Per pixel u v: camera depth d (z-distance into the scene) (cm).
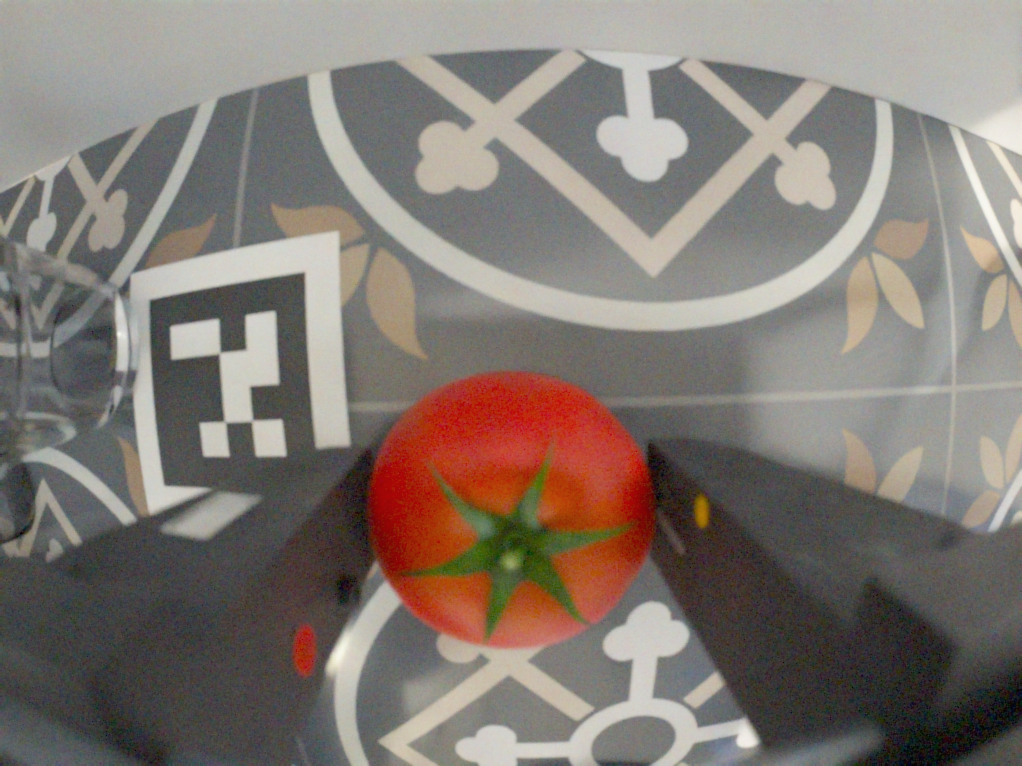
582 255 12.3
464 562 8.0
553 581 8.1
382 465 8.8
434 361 12.5
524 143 12.2
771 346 12.2
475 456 7.9
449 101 12.2
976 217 11.8
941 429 12.1
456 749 12.9
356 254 12.4
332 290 12.4
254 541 5.6
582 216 12.2
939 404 12.1
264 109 12.3
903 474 12.2
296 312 12.5
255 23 9.1
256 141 12.4
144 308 12.6
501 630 8.3
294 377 12.5
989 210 11.7
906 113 11.7
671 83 12.0
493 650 12.7
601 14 10.3
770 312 12.2
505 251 12.3
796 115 11.9
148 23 7.6
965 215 11.8
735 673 5.5
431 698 12.8
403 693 12.8
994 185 11.7
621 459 8.5
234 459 12.7
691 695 12.6
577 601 8.3
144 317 12.6
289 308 12.5
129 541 5.1
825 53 10.2
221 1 7.9
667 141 12.1
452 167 12.3
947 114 11.1
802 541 5.2
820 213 12.0
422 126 12.2
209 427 12.7
